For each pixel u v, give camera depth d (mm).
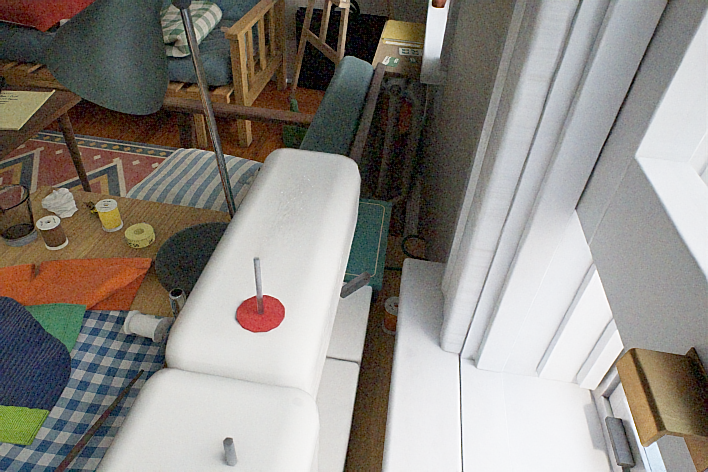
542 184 370
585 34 304
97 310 674
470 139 682
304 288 342
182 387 293
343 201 431
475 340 500
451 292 503
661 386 202
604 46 296
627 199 297
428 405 475
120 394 571
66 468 511
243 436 272
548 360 488
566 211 373
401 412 467
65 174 2185
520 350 499
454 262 542
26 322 629
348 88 1161
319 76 2992
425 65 1333
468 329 499
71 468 511
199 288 339
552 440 468
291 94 2875
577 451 461
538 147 357
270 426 277
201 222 835
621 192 306
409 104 2982
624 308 281
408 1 2739
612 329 448
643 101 294
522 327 478
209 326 310
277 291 337
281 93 2987
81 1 2425
